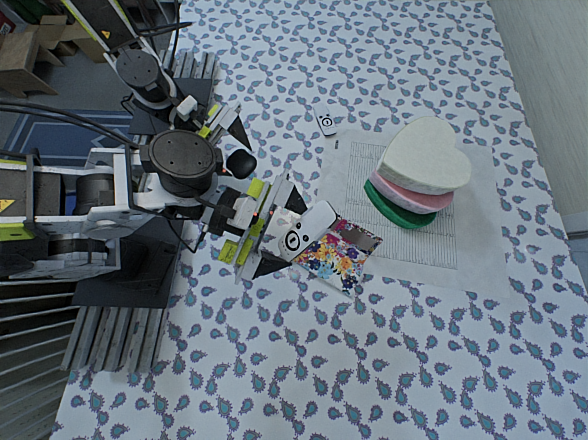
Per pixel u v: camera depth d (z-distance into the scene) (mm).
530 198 591
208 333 495
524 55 790
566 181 653
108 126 1659
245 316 506
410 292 520
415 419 447
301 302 514
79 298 476
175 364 478
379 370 473
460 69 731
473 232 563
